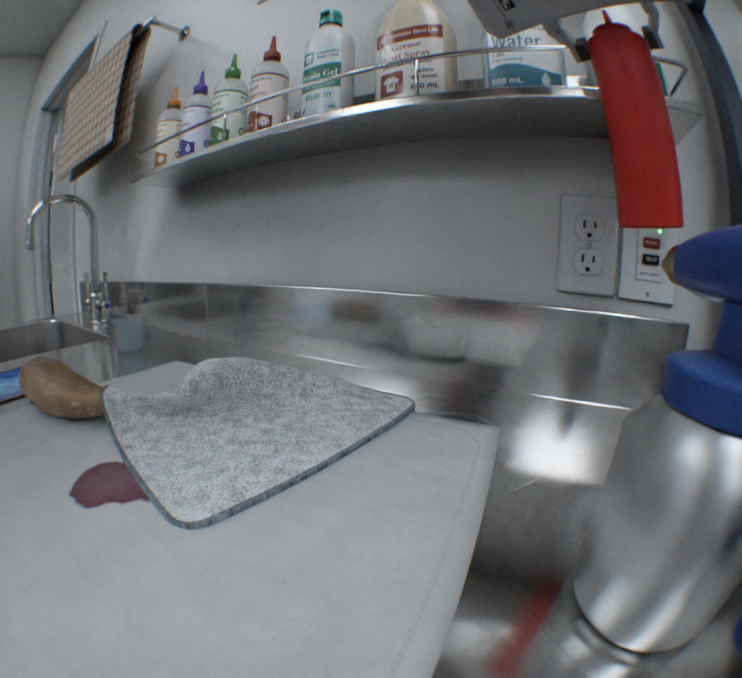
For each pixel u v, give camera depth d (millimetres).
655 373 323
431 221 436
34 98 1392
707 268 98
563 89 242
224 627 114
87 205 717
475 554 164
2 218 1573
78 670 68
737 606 69
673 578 76
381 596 138
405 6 309
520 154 367
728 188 247
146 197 728
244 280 608
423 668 100
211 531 173
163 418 289
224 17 532
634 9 232
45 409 264
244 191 574
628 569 94
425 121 351
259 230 572
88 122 636
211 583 137
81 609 101
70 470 203
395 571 153
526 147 361
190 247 669
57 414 265
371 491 220
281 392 351
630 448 108
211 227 629
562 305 379
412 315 455
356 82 442
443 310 434
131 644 93
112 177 807
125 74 607
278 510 197
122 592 119
